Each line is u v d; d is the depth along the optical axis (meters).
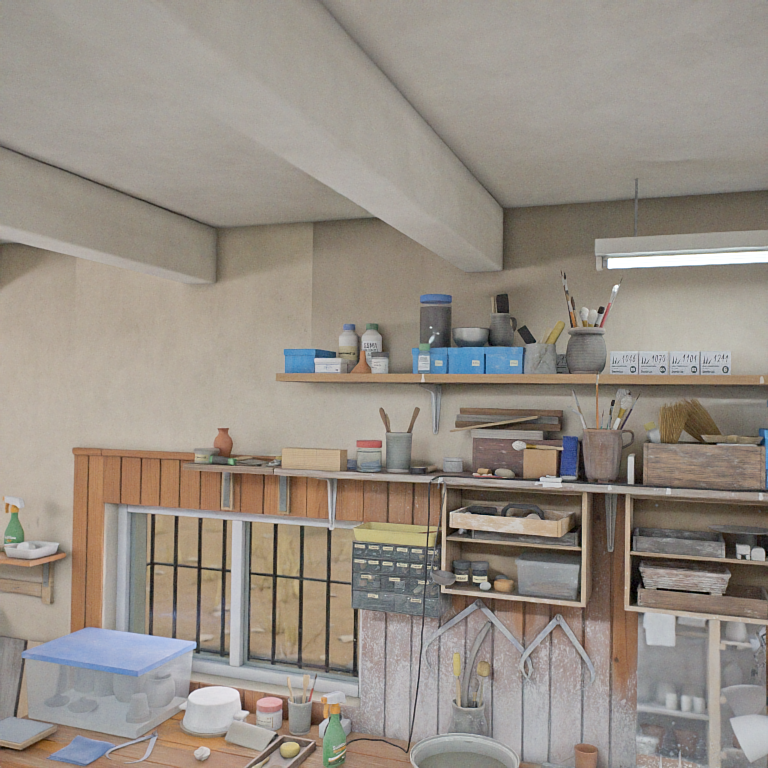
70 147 2.040
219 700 2.734
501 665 2.566
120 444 3.125
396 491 2.705
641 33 1.362
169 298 3.059
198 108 1.749
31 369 3.290
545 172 2.194
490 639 2.581
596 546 2.471
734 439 2.152
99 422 3.163
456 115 1.767
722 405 2.364
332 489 2.782
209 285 2.998
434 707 2.642
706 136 1.879
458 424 2.580
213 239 2.962
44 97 1.699
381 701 2.708
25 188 2.107
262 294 2.917
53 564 3.222
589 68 1.508
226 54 1.004
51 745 2.591
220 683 2.958
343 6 1.285
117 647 2.863
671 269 2.423
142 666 2.666
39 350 3.278
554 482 2.279
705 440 2.181
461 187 2.095
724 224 2.373
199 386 3.003
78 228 2.294
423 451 2.687
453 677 2.621
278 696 2.845
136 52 0.989
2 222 2.036
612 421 2.279
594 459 2.249
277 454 2.881
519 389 2.578
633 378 2.204
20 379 3.310
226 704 2.716
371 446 2.485
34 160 2.136
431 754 2.417
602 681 2.455
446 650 2.632
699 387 2.387
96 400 3.171
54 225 2.206
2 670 3.252
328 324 2.821
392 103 1.585
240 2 1.034
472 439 2.629
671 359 2.211
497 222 2.516
